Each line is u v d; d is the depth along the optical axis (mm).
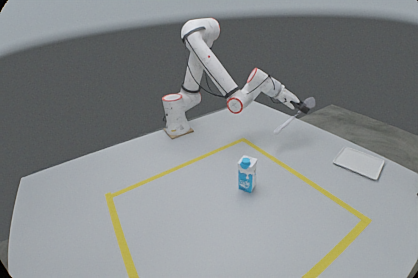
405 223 622
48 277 554
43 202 839
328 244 608
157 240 671
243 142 1141
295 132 1192
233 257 606
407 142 2323
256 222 706
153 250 641
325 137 1123
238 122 1350
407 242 561
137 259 615
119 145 1210
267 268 568
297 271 550
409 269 482
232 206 773
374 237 602
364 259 548
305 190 811
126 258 619
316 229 659
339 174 868
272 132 1210
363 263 539
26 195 878
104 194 870
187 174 947
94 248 650
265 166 955
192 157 1056
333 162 920
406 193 731
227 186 864
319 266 554
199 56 926
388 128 2635
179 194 844
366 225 644
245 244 639
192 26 916
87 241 673
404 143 2312
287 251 606
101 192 881
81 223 740
